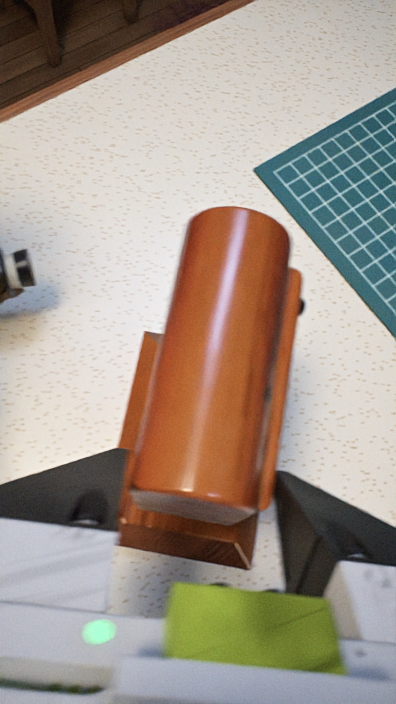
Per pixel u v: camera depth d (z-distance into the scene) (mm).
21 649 94
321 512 159
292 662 90
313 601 101
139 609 298
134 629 101
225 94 410
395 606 118
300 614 98
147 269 361
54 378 335
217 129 400
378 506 323
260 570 308
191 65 417
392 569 127
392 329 355
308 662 91
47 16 1400
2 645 94
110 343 344
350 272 366
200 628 92
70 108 398
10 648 94
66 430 325
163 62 416
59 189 376
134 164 386
